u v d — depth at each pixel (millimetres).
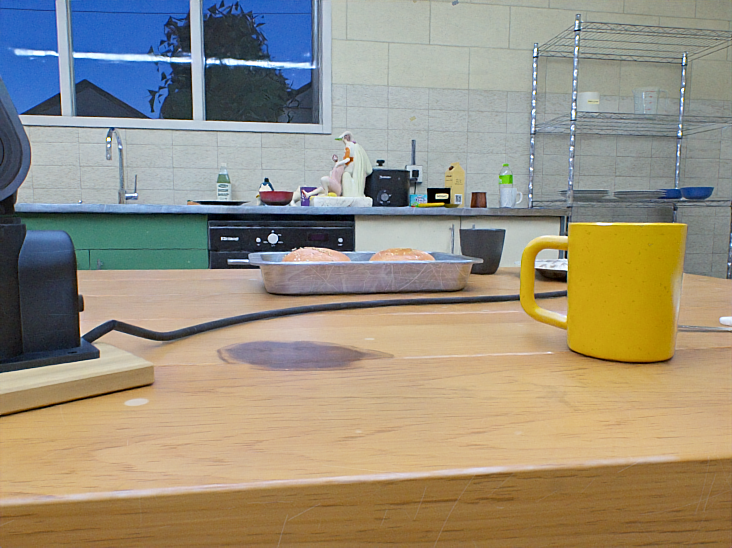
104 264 2213
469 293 759
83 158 2717
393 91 2911
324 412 290
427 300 651
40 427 267
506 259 2469
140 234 2222
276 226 2342
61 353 335
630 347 390
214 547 211
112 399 309
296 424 273
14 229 323
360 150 2476
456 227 2418
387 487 219
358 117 2898
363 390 328
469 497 225
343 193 2477
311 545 217
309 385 337
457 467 227
